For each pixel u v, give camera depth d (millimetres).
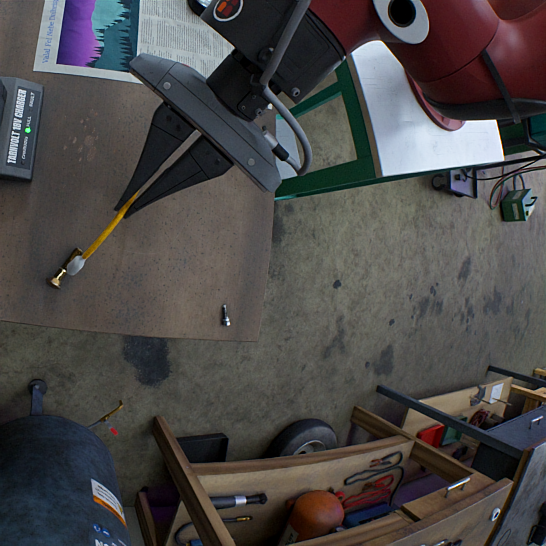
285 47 163
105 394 1343
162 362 1347
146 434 1335
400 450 900
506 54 102
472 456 1135
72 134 427
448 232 1360
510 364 1319
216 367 1345
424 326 1342
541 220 1358
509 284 1343
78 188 425
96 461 894
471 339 1334
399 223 1364
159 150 284
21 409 1342
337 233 1364
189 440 1291
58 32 432
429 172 581
